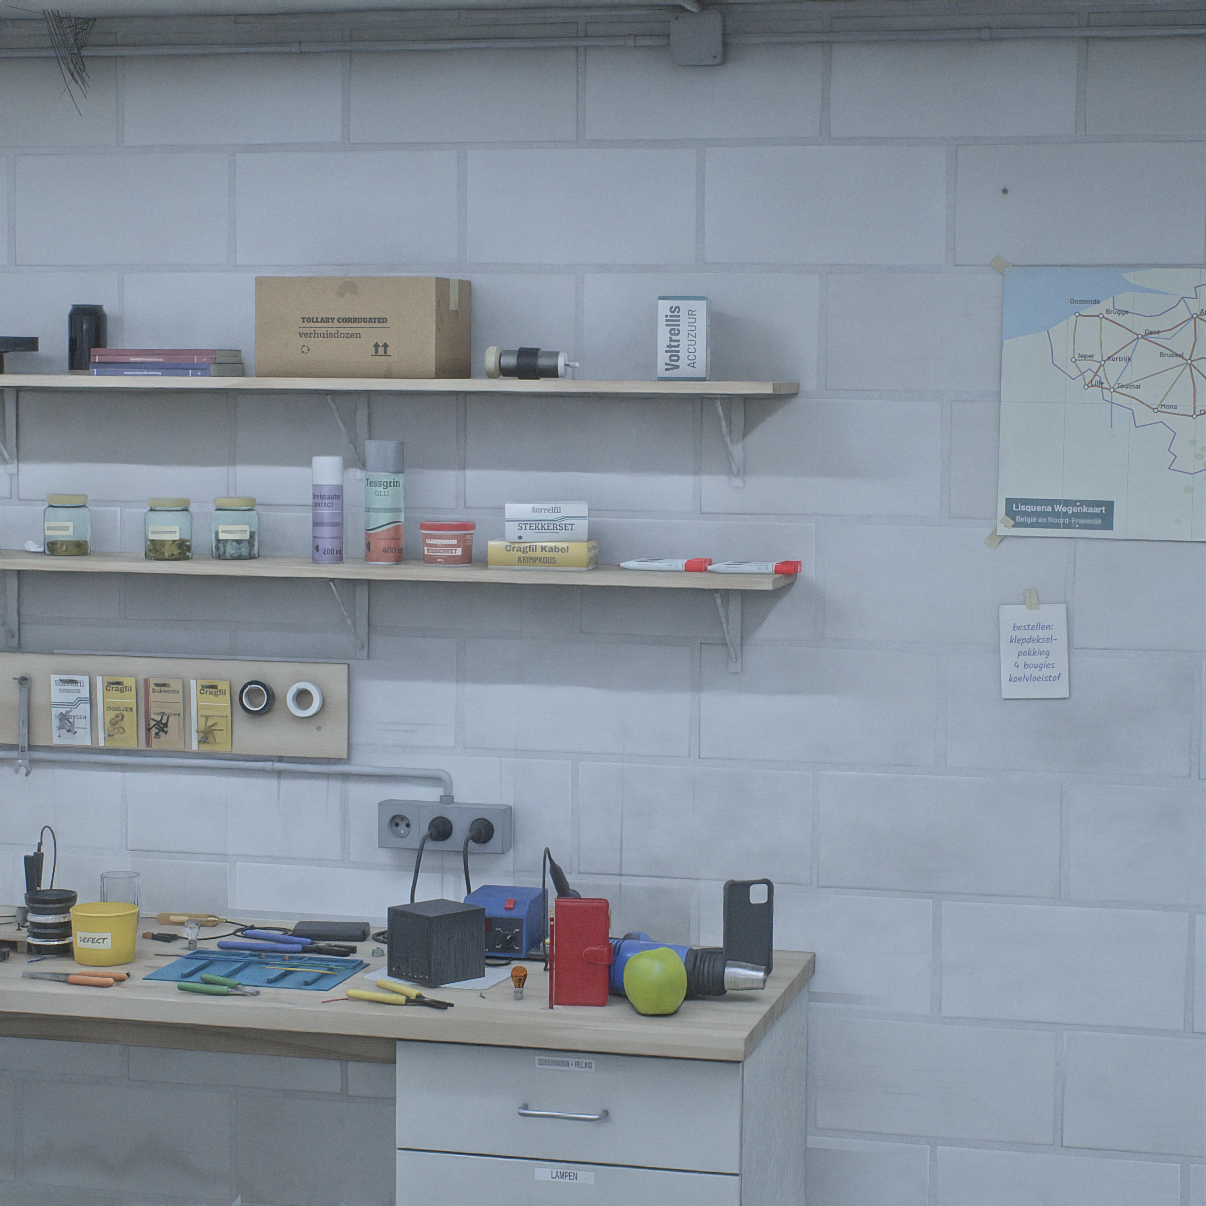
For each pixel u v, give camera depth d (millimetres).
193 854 4845
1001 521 4465
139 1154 4911
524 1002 4205
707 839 4624
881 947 4569
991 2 4412
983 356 4458
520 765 4692
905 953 4561
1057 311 4421
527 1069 4117
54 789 4896
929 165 4455
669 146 4553
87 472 4836
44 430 4849
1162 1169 4488
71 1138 4940
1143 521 4413
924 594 4509
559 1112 4073
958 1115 4559
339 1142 4820
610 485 4618
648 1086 4075
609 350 4602
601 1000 4180
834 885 4579
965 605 4495
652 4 4535
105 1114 4921
